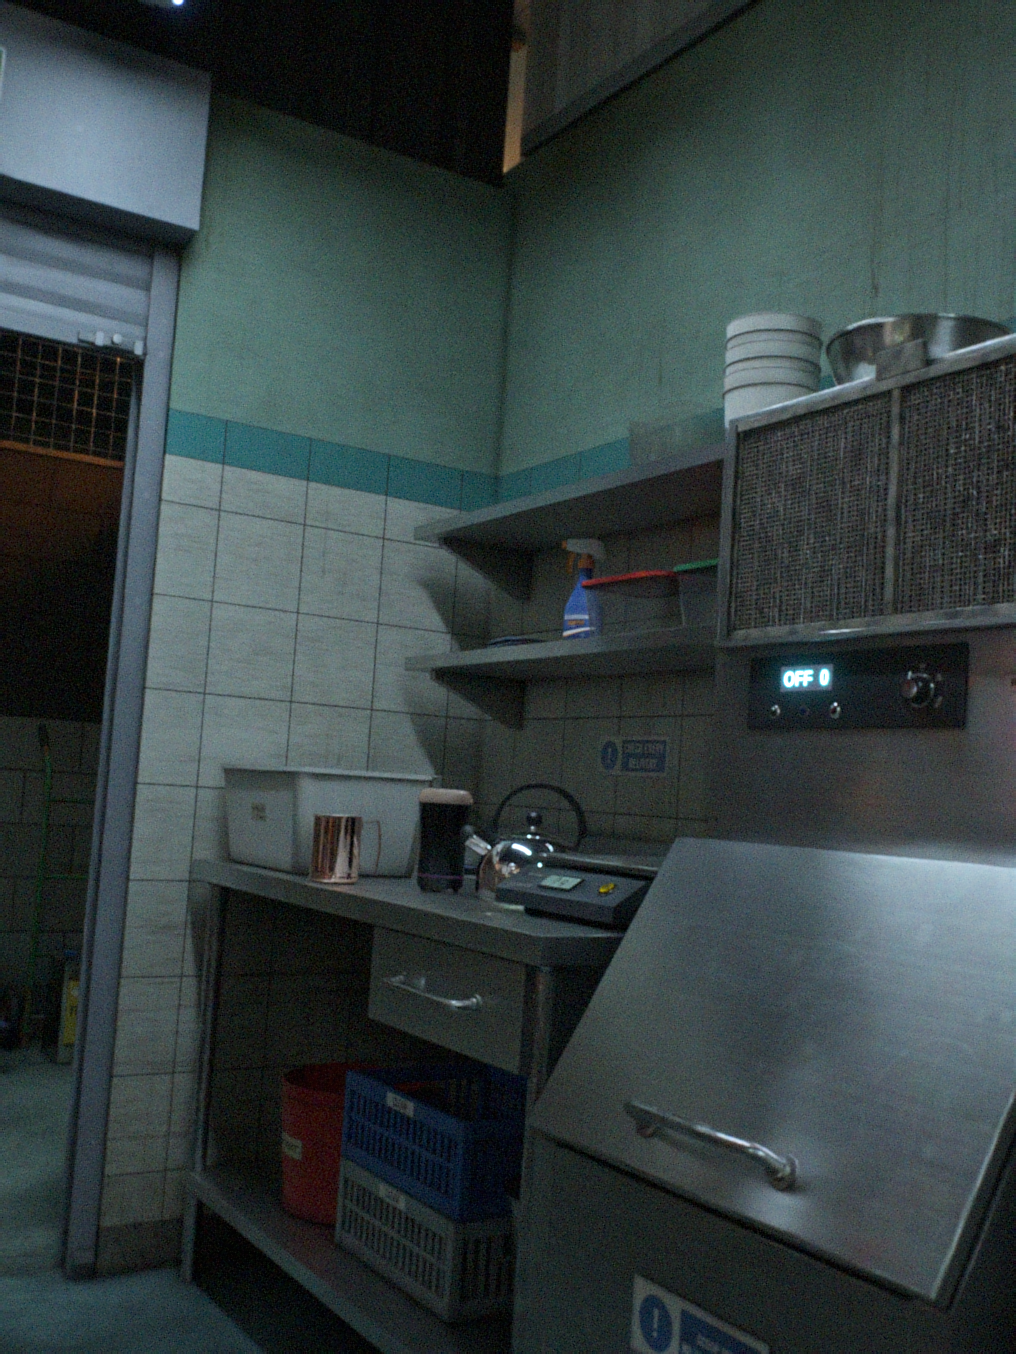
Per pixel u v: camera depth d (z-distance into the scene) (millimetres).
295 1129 2505
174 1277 2750
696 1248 1333
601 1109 1488
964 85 2181
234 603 2931
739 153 2645
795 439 1658
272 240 3009
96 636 5204
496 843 2238
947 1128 1157
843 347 1716
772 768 1648
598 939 1764
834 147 2421
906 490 1548
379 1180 2258
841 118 2413
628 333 2902
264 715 2960
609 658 2510
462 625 3239
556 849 2211
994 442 1405
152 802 2819
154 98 2771
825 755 1576
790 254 2492
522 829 3009
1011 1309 1116
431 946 1964
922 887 1350
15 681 5037
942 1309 1087
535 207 3282
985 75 2146
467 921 1871
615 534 2861
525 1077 2431
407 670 3043
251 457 2964
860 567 1545
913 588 1477
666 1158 1372
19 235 2739
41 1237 2934
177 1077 2827
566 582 3011
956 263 2159
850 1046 1290
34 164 2636
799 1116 1282
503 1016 1786
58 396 9071
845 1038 1301
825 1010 1341
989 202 2115
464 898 2228
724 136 2690
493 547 3079
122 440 10132
